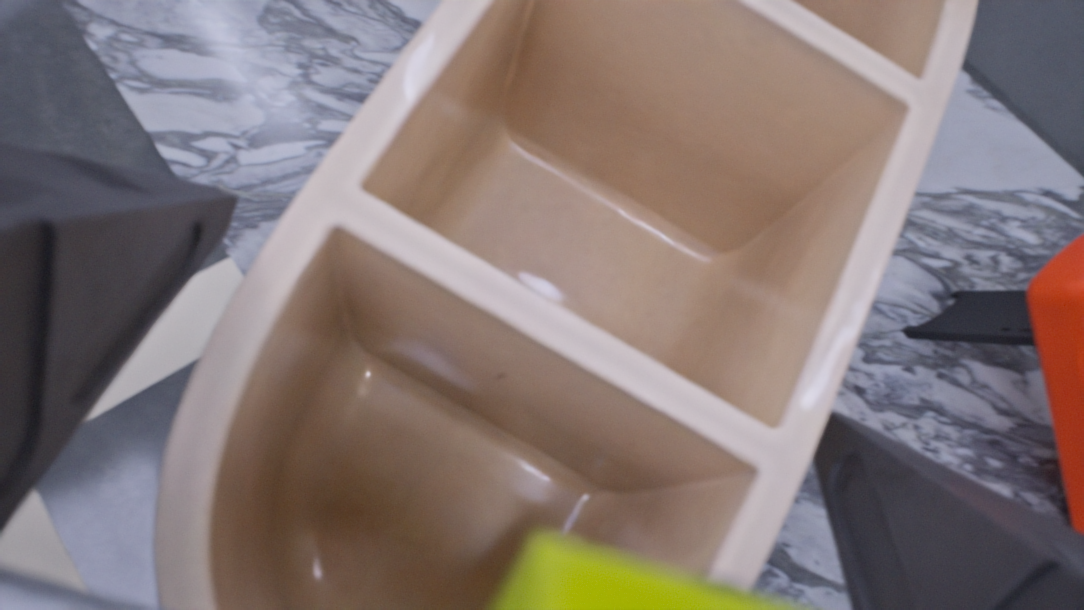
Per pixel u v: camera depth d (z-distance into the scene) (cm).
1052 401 31.3
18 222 5.3
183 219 8.6
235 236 35.7
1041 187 44.7
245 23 41.5
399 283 10.9
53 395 6.7
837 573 32.6
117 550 29.2
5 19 39.7
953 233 42.1
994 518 8.3
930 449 35.9
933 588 8.7
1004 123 46.7
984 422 37.0
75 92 38.3
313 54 41.2
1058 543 8.4
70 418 7.3
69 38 39.7
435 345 13.1
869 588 9.8
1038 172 45.2
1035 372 38.7
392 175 11.9
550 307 10.2
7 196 6.2
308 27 42.0
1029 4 53.9
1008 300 36.5
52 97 37.9
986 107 47.1
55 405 6.8
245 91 39.5
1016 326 33.7
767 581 32.1
